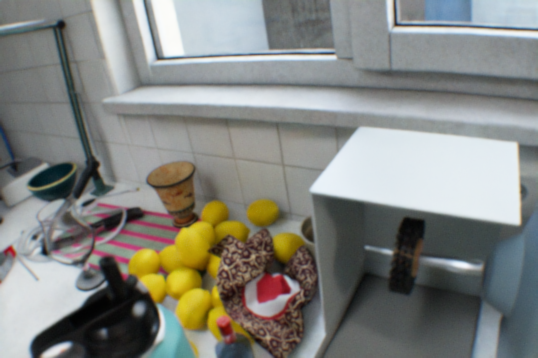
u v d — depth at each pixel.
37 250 0.790
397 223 0.524
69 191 0.978
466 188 0.334
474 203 0.313
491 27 0.501
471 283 0.510
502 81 0.519
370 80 0.625
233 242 0.547
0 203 1.026
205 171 0.822
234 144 0.742
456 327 0.472
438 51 0.526
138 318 0.262
